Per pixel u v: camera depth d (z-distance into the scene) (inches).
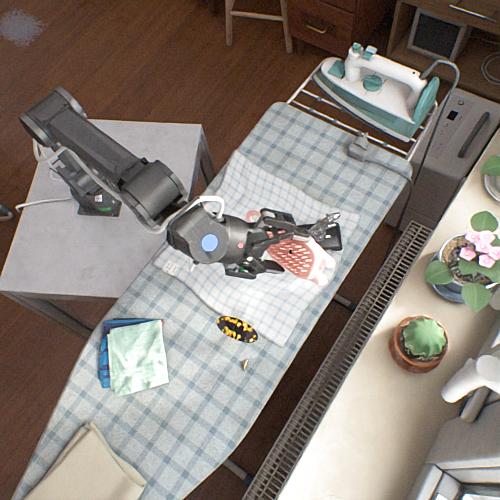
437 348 30.96
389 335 35.51
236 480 68.00
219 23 101.19
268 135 47.72
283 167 46.16
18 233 48.33
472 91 88.74
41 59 101.34
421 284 36.77
